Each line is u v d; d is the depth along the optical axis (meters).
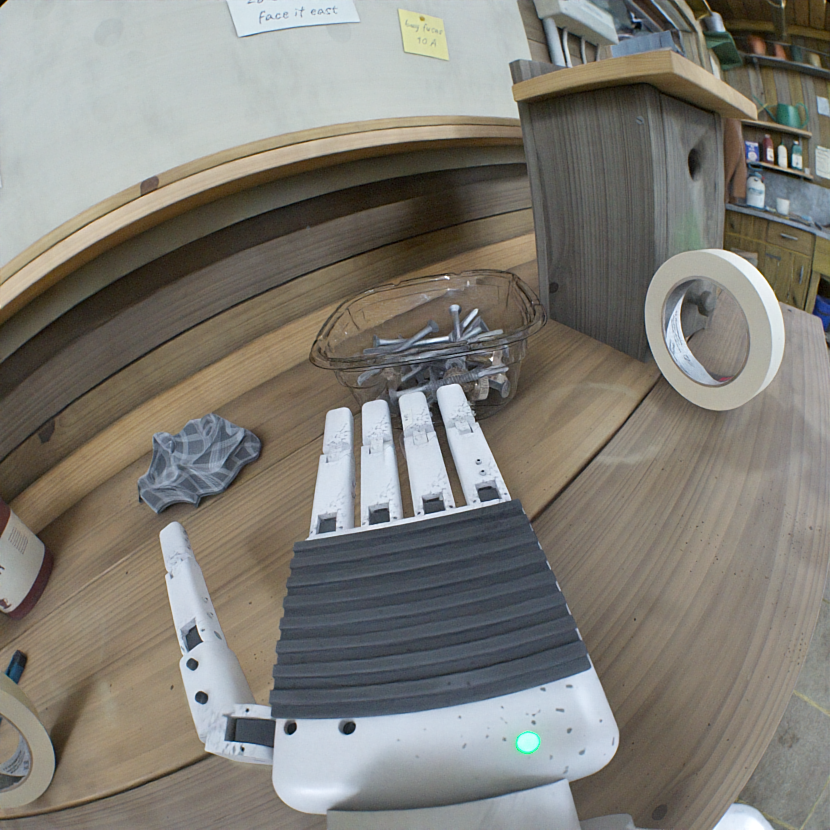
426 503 0.129
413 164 0.377
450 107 0.362
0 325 0.169
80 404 0.274
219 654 0.086
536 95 0.208
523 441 0.236
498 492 0.127
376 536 0.104
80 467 0.280
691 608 0.122
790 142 1.098
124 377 0.300
